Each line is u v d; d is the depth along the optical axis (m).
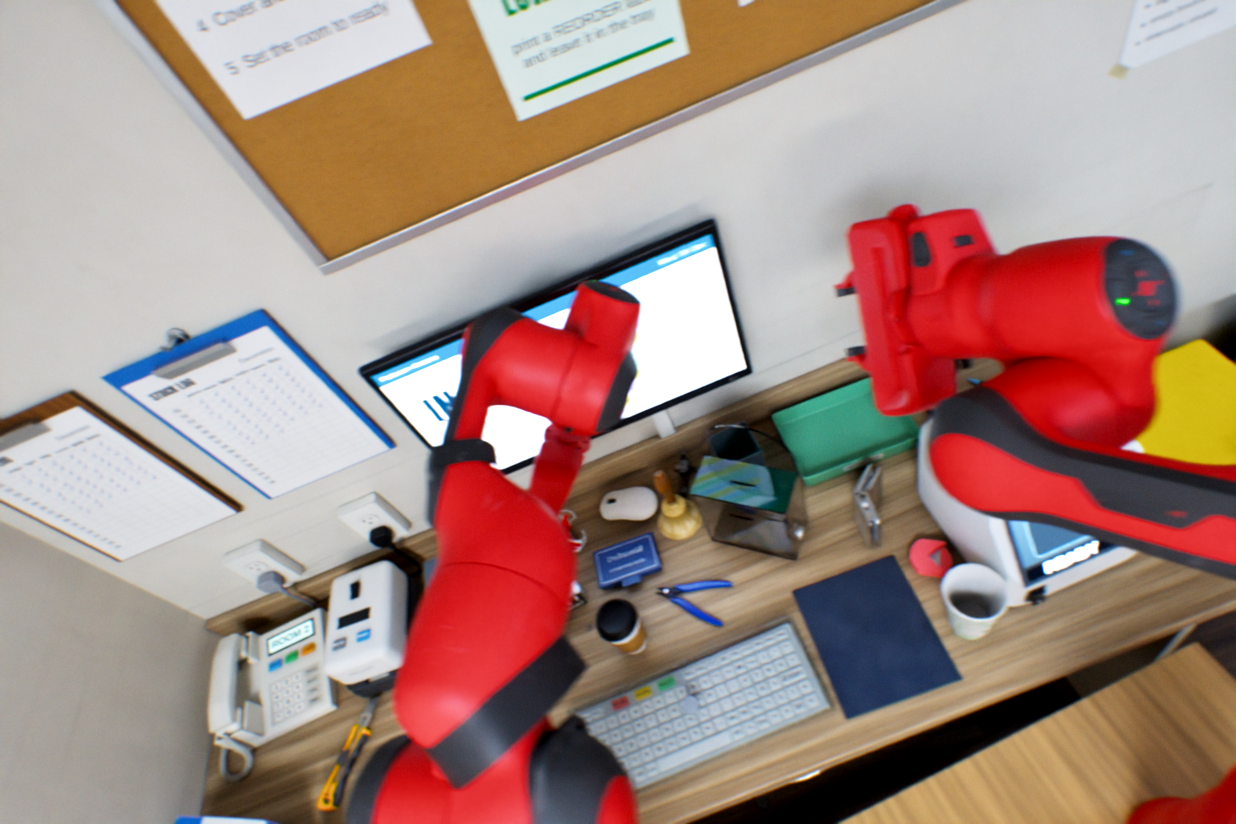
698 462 1.279
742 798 0.929
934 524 1.075
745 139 0.892
